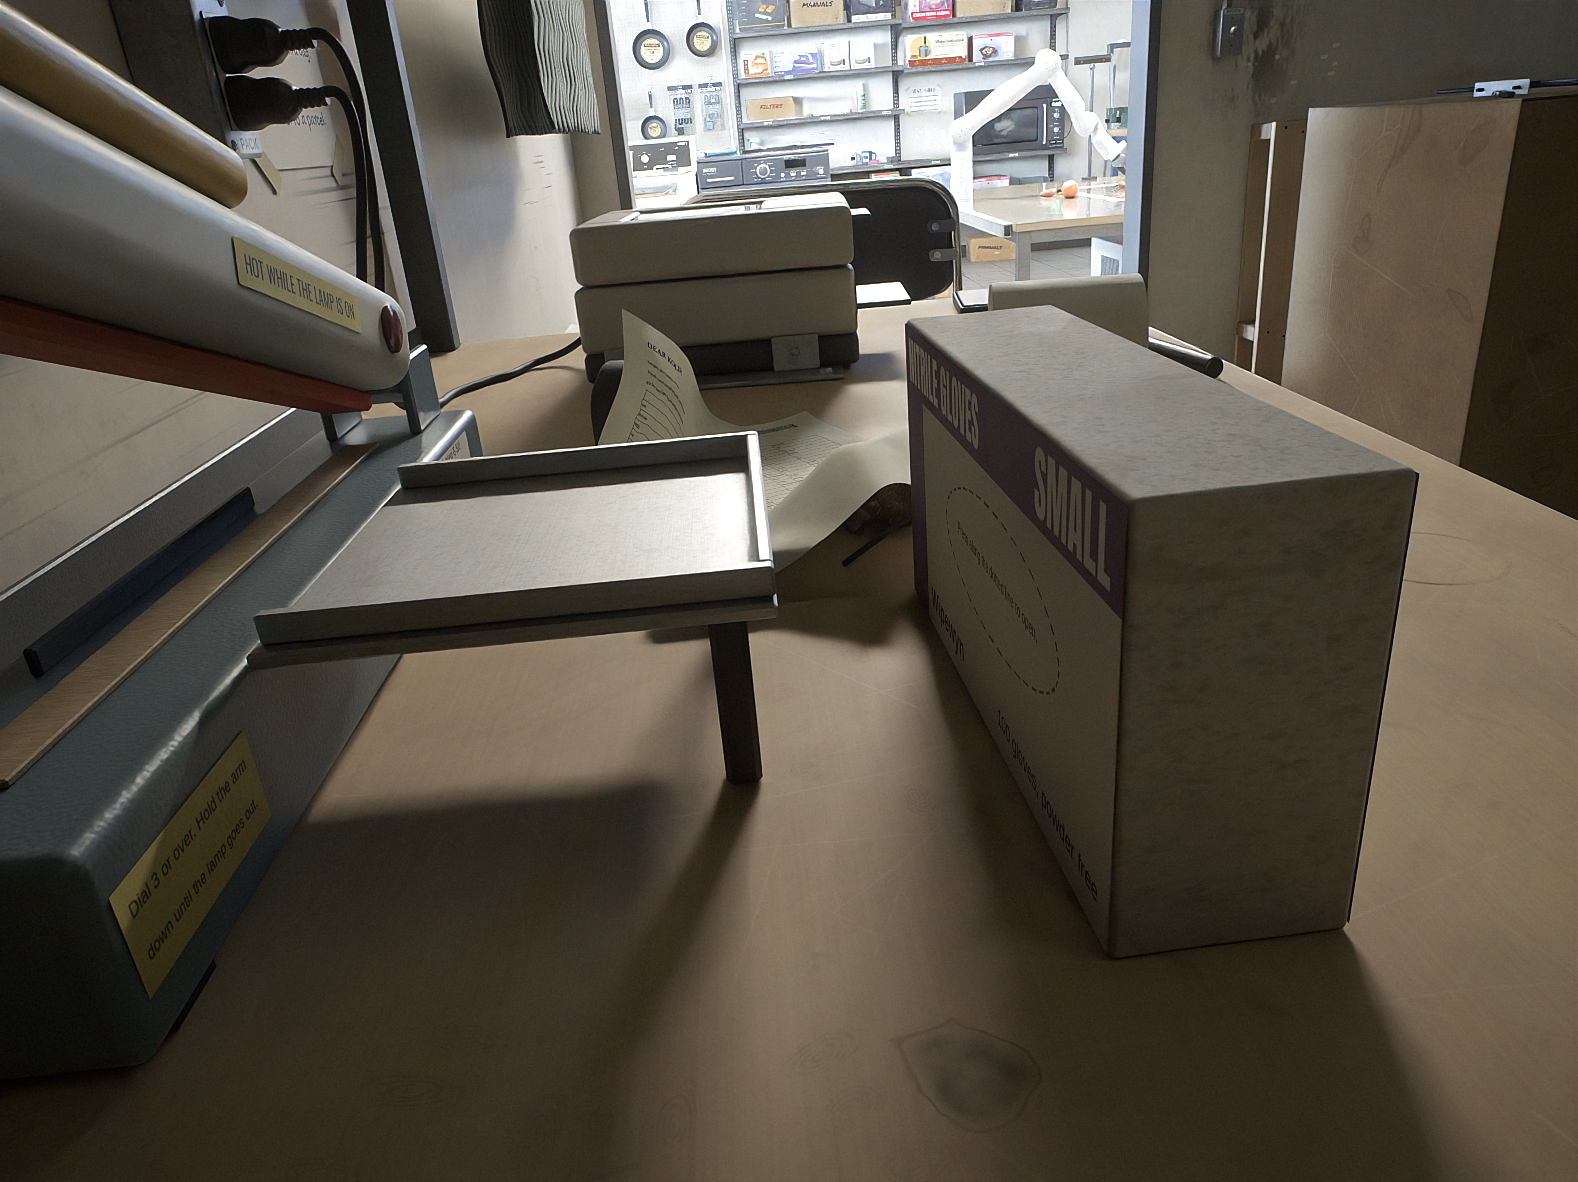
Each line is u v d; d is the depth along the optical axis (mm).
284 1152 237
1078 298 742
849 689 409
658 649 455
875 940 283
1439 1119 221
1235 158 2736
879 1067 245
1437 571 463
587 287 925
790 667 430
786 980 273
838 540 556
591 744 388
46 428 564
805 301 912
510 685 436
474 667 454
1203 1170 215
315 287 417
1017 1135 226
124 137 308
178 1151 240
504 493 446
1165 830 254
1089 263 7889
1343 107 2319
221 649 328
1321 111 2397
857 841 323
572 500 429
